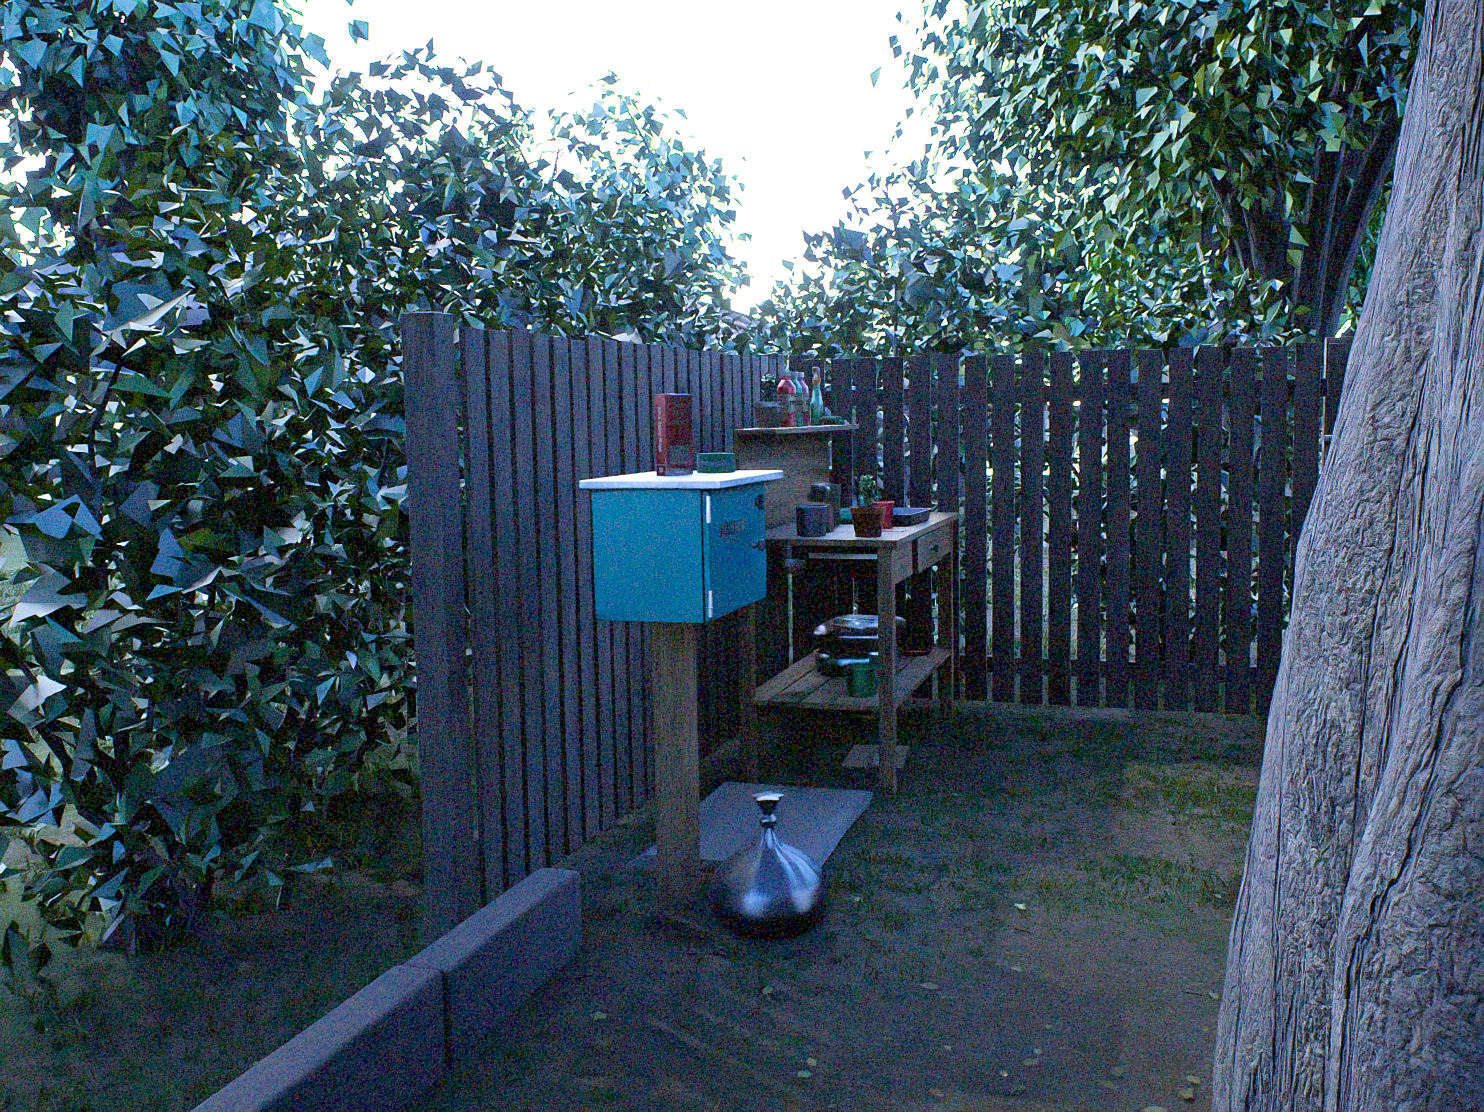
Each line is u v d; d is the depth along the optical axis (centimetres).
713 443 487.6
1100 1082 254.3
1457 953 86.9
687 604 318.8
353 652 352.4
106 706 272.6
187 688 339.6
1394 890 92.5
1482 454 93.2
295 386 379.9
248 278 300.4
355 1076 234.3
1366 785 141.9
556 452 368.0
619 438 407.7
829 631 496.3
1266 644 530.7
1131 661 550.5
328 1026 238.2
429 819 325.5
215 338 349.7
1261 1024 162.8
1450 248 128.4
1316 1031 150.2
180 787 310.8
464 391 322.9
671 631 339.8
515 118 547.6
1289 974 155.8
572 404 377.3
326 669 353.6
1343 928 97.6
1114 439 541.0
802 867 330.3
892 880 364.3
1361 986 94.3
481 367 328.9
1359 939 94.9
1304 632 155.5
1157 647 543.8
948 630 548.6
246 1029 283.4
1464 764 88.6
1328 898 148.0
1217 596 534.7
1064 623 554.4
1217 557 533.3
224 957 315.7
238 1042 276.3
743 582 340.1
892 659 442.8
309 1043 231.9
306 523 301.3
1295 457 520.7
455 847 324.4
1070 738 516.3
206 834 300.2
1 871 326.3
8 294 278.1
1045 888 357.1
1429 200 138.0
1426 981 88.5
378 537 338.1
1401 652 135.6
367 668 323.4
